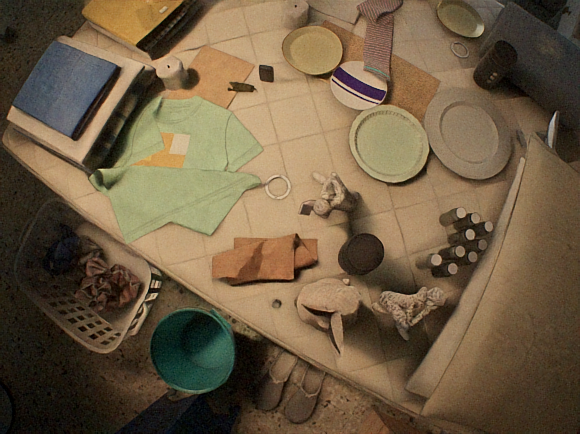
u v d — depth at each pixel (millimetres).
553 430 605
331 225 926
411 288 899
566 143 971
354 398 1390
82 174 949
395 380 860
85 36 1033
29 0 1750
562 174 710
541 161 730
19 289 1455
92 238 1494
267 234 922
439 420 668
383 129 959
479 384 633
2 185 1542
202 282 904
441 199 937
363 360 869
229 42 1017
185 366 1334
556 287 643
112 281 1409
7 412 1307
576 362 615
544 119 984
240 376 1406
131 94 919
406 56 1011
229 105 981
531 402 612
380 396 862
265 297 896
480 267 841
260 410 1382
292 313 889
